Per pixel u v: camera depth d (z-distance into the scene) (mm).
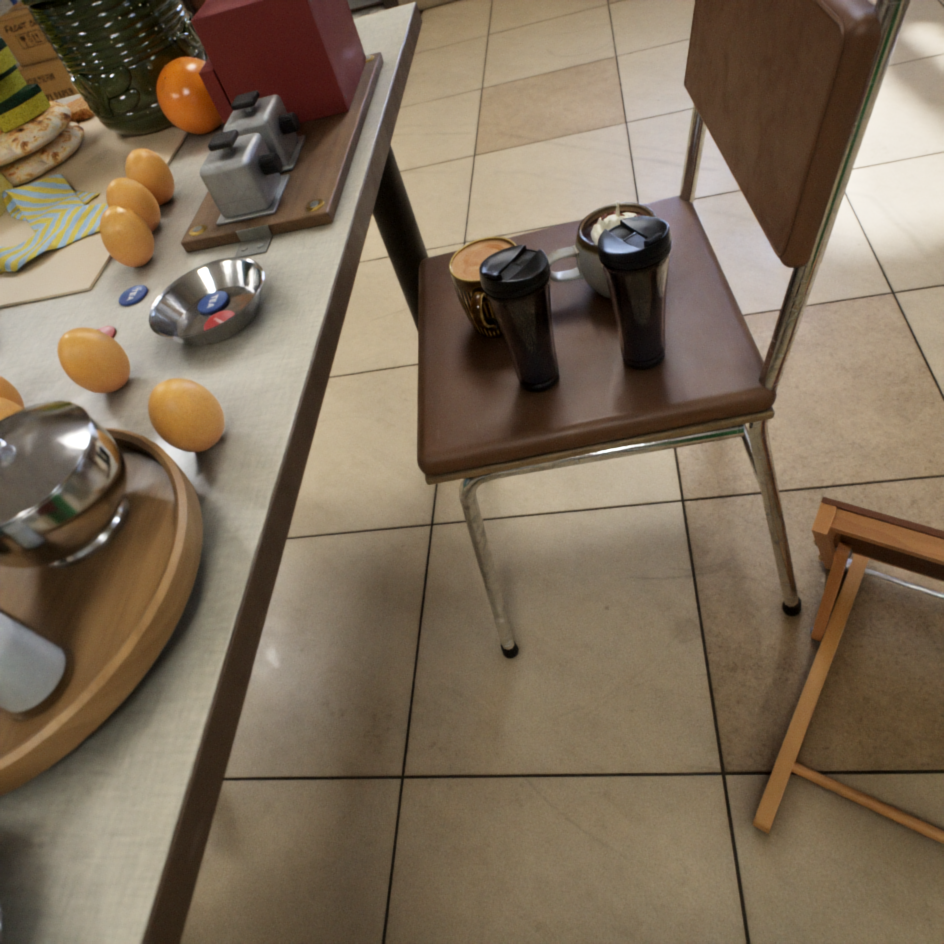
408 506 1405
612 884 926
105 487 397
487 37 2766
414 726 1124
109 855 333
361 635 1251
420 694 1155
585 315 884
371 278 1934
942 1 2080
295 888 1021
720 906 883
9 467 374
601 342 847
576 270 881
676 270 893
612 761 1019
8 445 383
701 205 1767
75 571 418
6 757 337
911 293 1419
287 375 524
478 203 2033
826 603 991
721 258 1626
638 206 853
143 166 717
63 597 407
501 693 1122
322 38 708
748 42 667
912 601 1051
